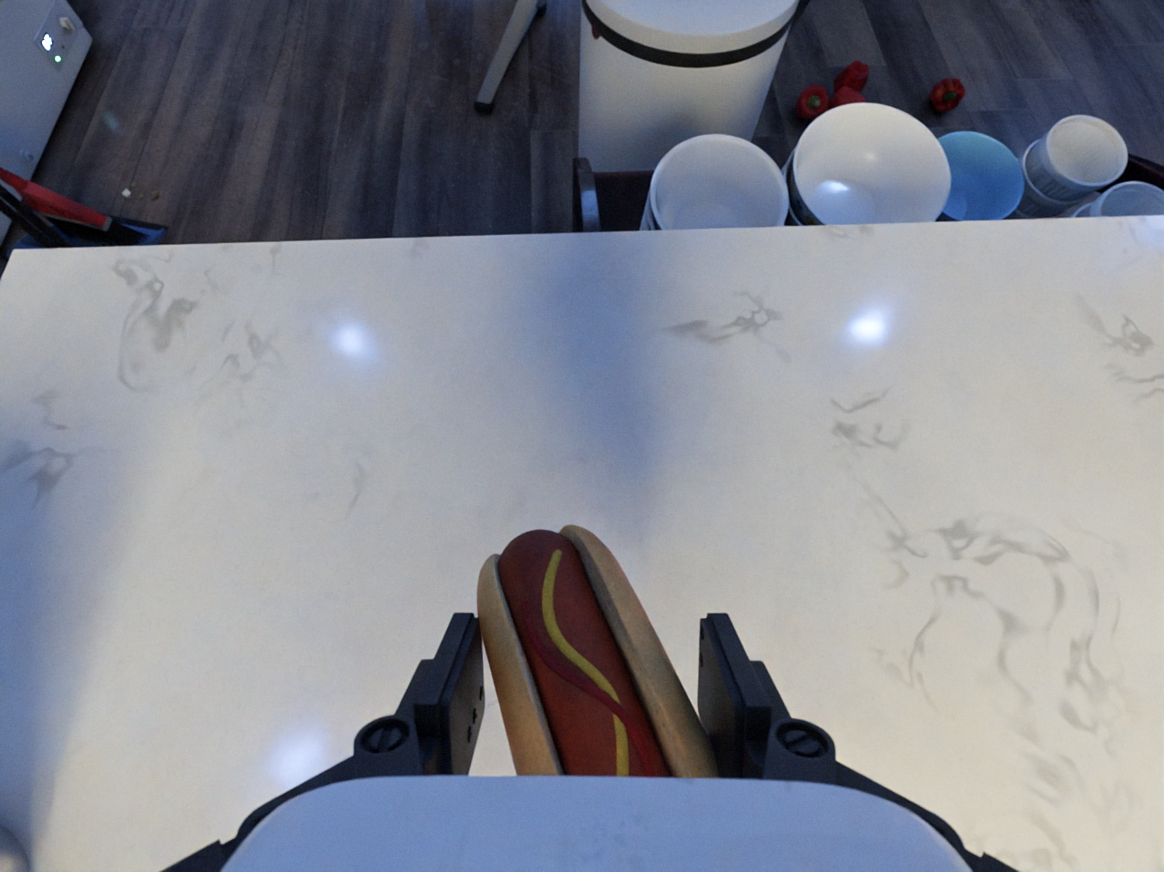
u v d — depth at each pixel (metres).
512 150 1.668
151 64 1.822
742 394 0.326
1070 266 0.361
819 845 0.073
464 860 0.071
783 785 0.082
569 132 1.697
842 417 0.320
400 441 0.315
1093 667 0.269
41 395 0.327
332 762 0.254
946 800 0.248
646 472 0.308
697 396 0.326
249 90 1.773
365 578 0.286
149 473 0.308
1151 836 0.243
